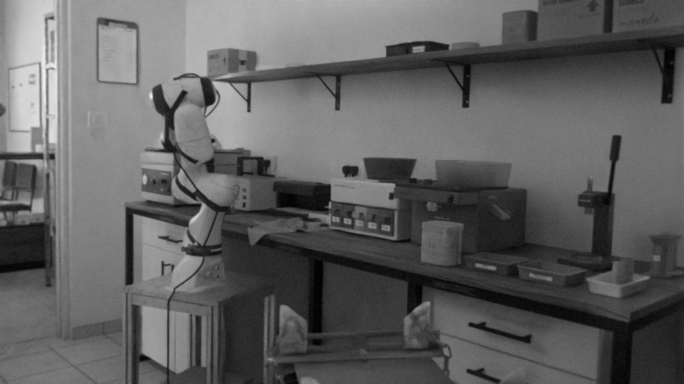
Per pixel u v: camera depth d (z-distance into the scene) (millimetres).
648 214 1795
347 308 2741
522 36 1906
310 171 2898
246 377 2270
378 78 2561
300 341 1083
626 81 1829
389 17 2506
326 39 2788
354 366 1046
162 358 2871
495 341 1550
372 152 2599
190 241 2147
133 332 2097
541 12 1804
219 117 3458
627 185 1836
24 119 5980
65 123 3296
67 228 3342
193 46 3641
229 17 3354
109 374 2906
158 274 2874
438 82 2335
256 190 2699
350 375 1006
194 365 2374
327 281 2834
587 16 1702
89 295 3413
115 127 3446
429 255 1670
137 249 3585
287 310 1079
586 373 1379
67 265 3356
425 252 1679
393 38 2494
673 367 1692
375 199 2066
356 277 2693
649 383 1578
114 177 3462
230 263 2556
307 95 2897
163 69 3617
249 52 3111
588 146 1919
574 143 1952
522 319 1492
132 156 3525
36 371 2919
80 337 3391
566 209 1978
